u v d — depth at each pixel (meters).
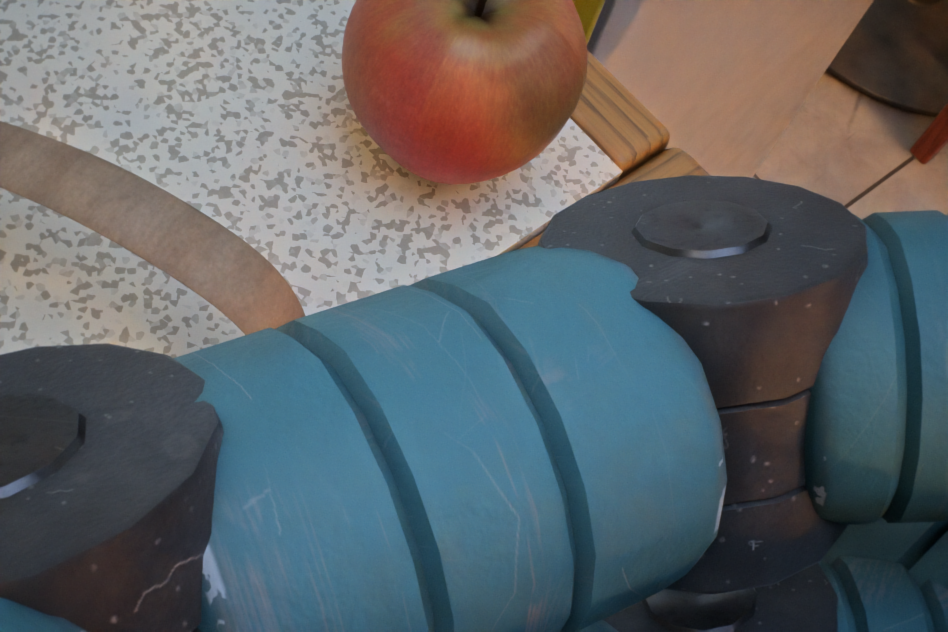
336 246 0.339
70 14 0.360
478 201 0.356
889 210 1.391
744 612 0.105
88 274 0.319
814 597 0.107
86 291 0.317
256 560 0.068
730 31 0.767
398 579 0.071
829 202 0.095
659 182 0.102
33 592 0.059
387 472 0.072
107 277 0.320
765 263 0.085
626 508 0.078
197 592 0.067
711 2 0.699
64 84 0.347
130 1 0.367
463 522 0.073
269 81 0.362
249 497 0.069
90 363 0.078
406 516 0.072
